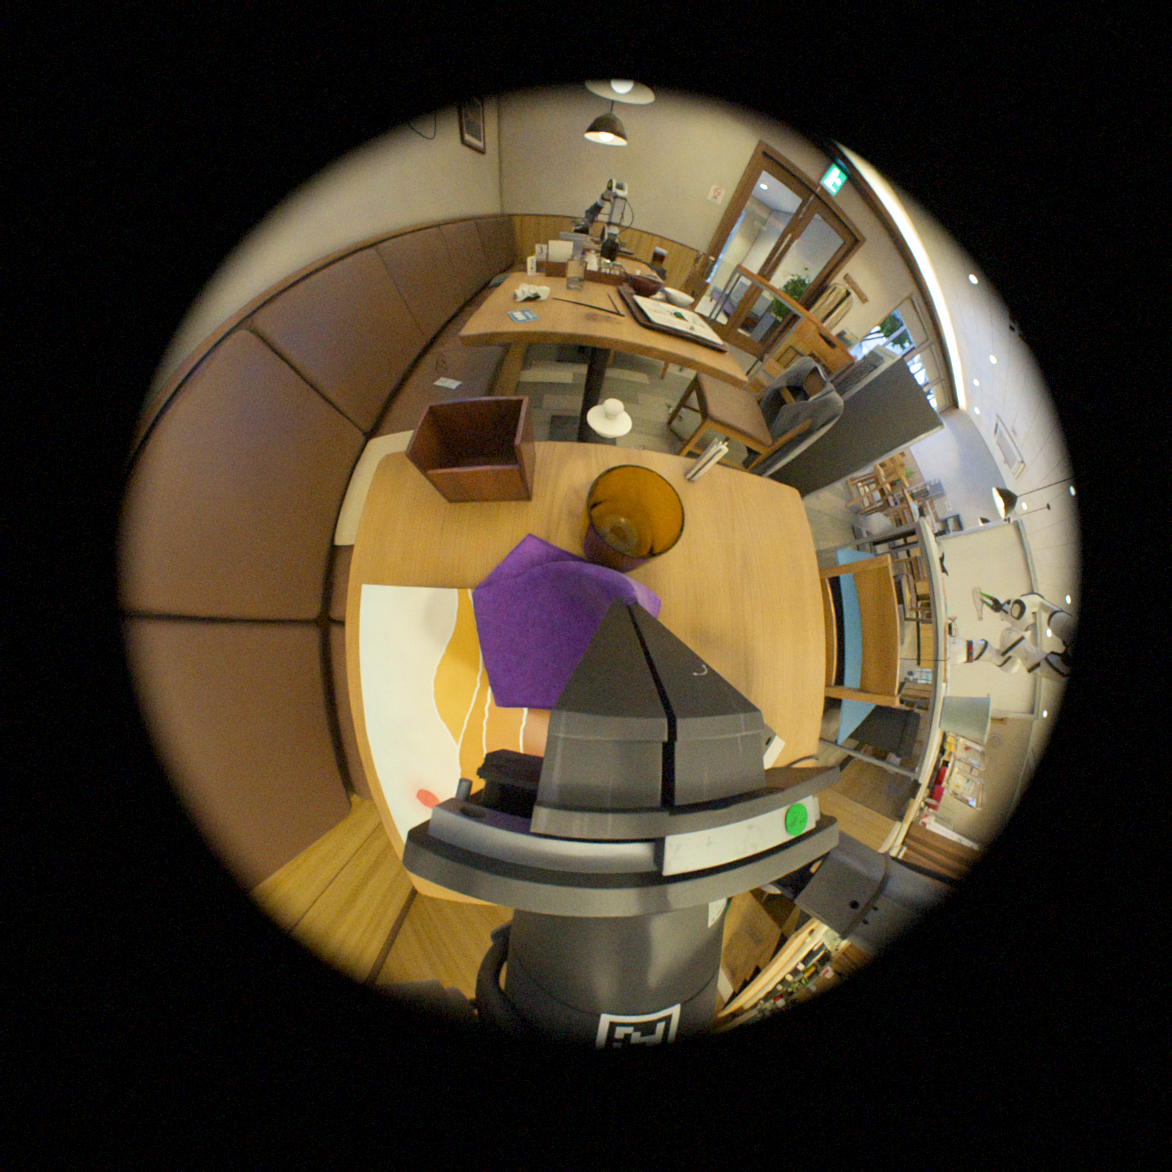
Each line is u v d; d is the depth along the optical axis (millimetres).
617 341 340
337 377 251
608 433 144
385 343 347
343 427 326
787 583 272
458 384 556
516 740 171
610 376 1274
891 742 650
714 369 386
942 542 617
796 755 218
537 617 193
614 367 1311
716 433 1333
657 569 235
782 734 221
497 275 825
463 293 604
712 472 283
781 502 307
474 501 211
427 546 195
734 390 834
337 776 209
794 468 1125
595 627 189
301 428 206
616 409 133
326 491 317
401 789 126
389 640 166
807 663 253
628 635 78
